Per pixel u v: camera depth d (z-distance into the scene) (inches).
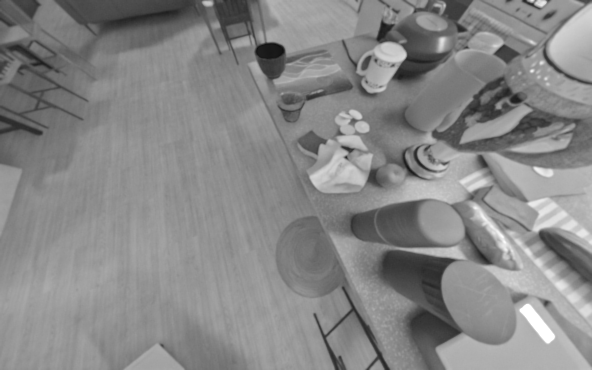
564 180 13.10
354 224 11.47
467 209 11.72
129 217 48.14
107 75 75.32
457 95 12.16
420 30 15.88
